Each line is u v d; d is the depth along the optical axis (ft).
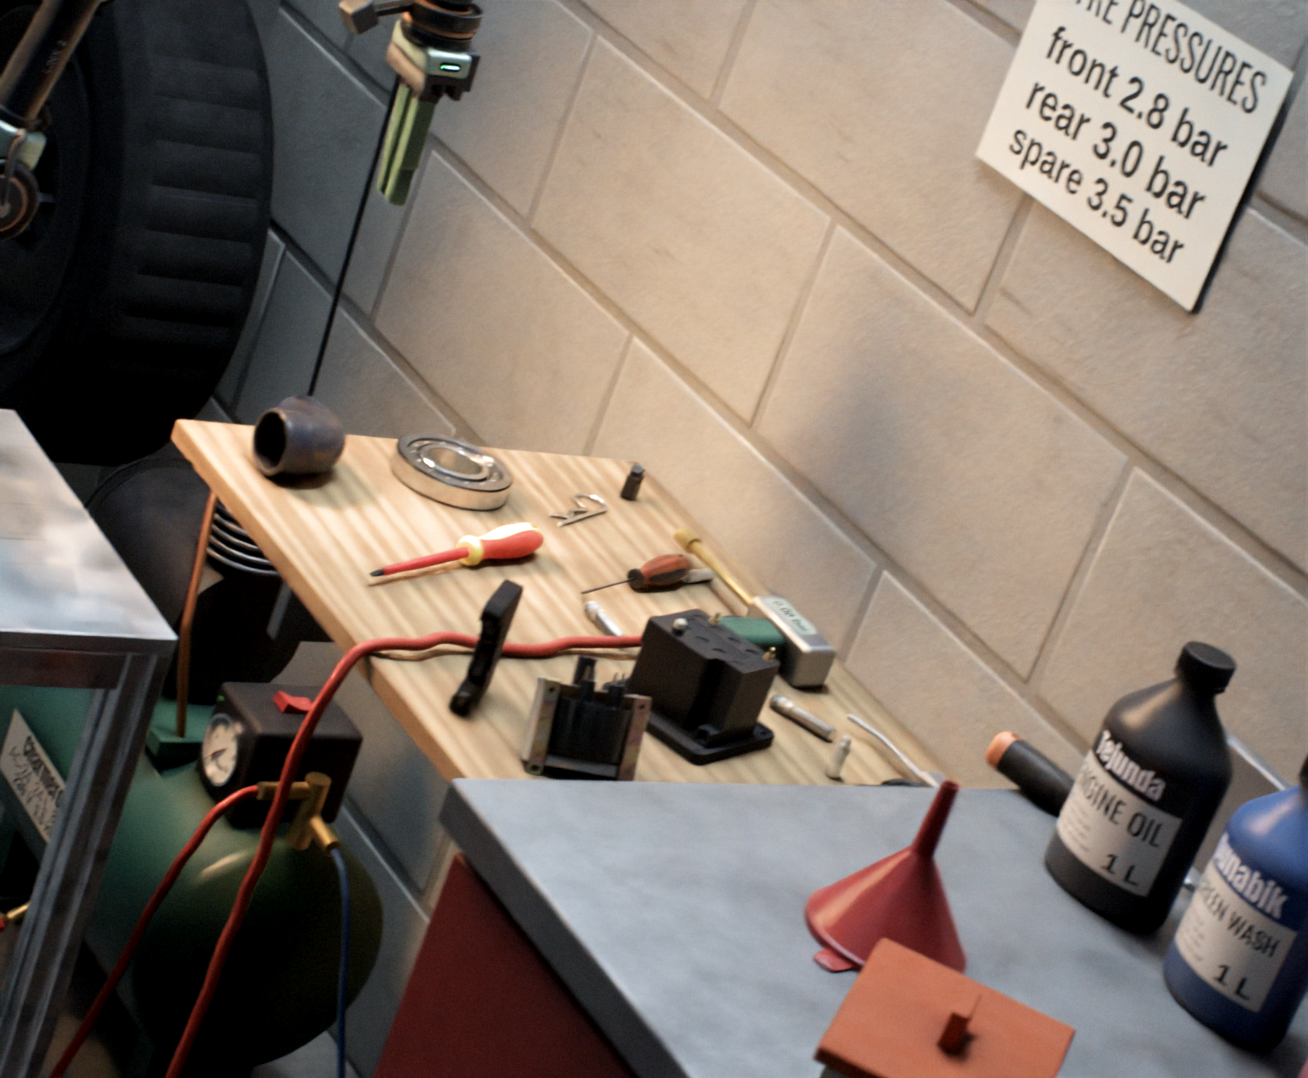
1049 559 8.578
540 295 10.649
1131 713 7.482
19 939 9.171
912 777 8.698
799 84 9.577
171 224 11.451
